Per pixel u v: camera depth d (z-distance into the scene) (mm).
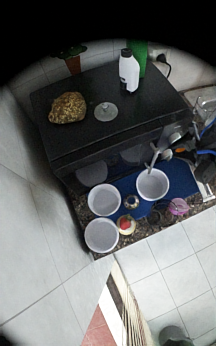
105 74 438
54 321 222
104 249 571
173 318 1346
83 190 578
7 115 349
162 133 428
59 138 397
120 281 1397
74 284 360
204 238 1476
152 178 639
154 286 1408
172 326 1311
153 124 399
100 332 1339
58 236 394
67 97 372
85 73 443
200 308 1354
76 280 382
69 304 293
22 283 196
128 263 1454
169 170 650
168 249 1468
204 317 1335
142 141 427
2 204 223
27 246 246
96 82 432
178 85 696
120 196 575
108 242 596
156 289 1403
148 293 1398
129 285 1288
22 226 255
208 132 549
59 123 396
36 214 325
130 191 637
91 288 463
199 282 1401
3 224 209
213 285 1390
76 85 433
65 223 492
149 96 416
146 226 610
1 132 294
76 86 432
